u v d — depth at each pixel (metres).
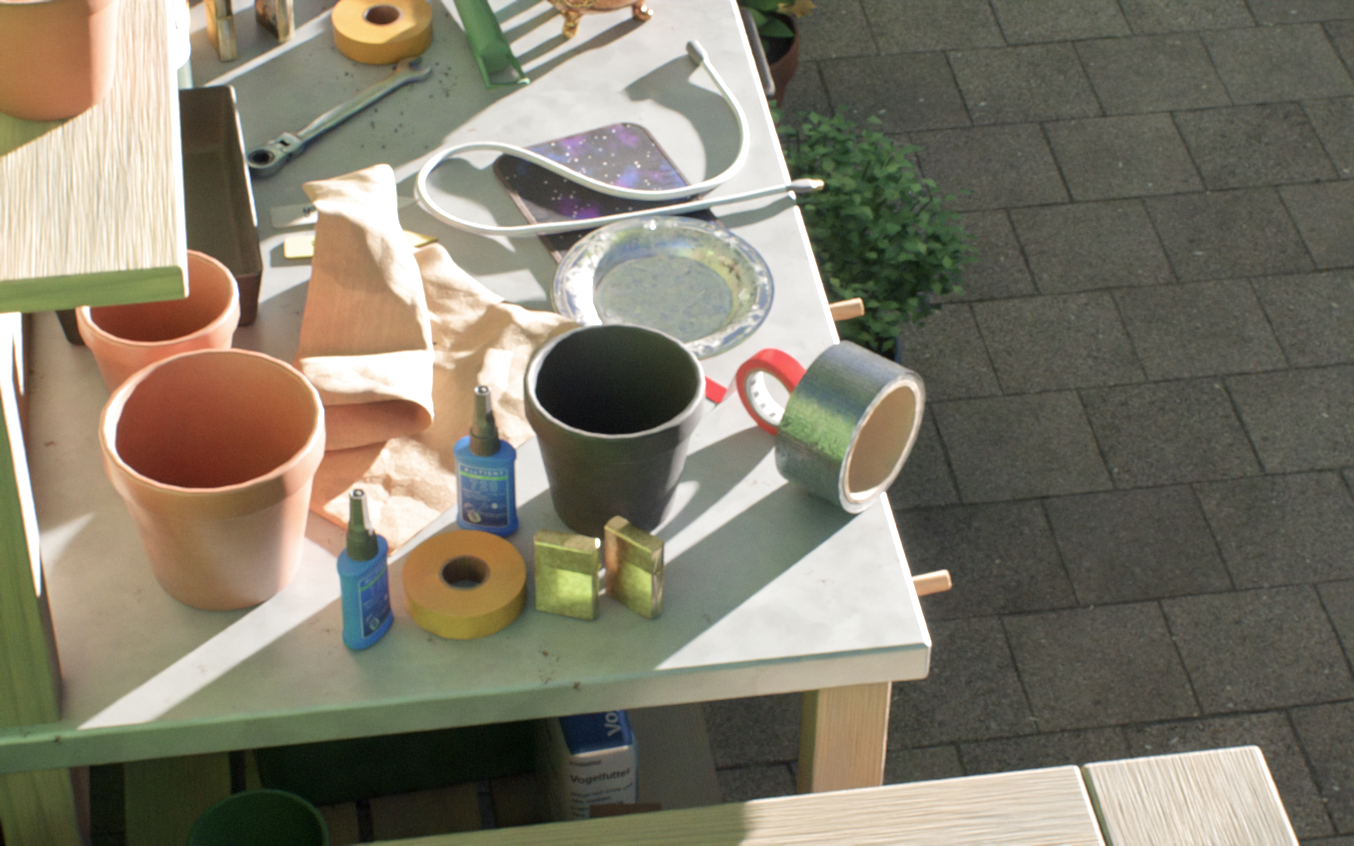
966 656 2.963
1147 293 3.396
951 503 3.129
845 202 2.838
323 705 1.742
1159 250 3.456
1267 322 3.360
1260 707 2.917
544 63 2.232
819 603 1.810
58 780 1.760
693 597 1.813
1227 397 3.262
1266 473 3.172
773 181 2.127
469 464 1.812
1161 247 3.460
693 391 1.816
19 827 1.781
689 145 2.158
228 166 2.119
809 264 2.057
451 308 2.009
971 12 3.818
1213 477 3.165
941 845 1.734
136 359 1.848
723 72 2.227
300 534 1.795
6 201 1.568
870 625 1.797
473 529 1.847
